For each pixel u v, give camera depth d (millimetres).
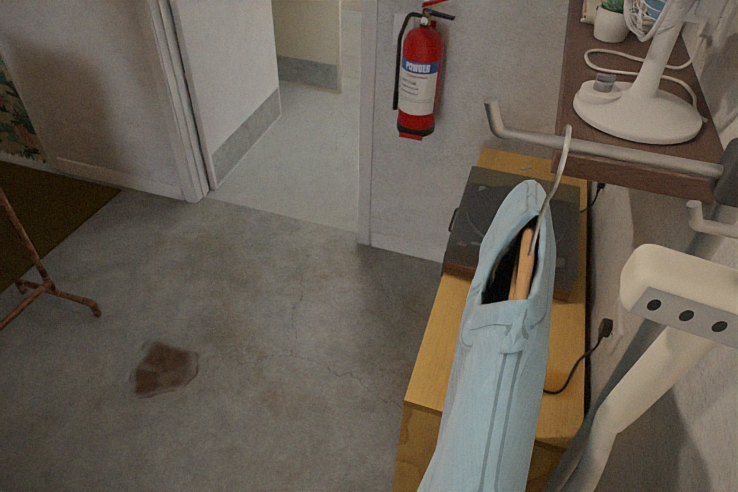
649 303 332
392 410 1960
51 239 2604
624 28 1137
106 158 2882
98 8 2268
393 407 1969
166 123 2555
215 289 2394
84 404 1940
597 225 1666
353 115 3680
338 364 2107
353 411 1952
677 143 839
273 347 2160
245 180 3047
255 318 2273
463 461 379
